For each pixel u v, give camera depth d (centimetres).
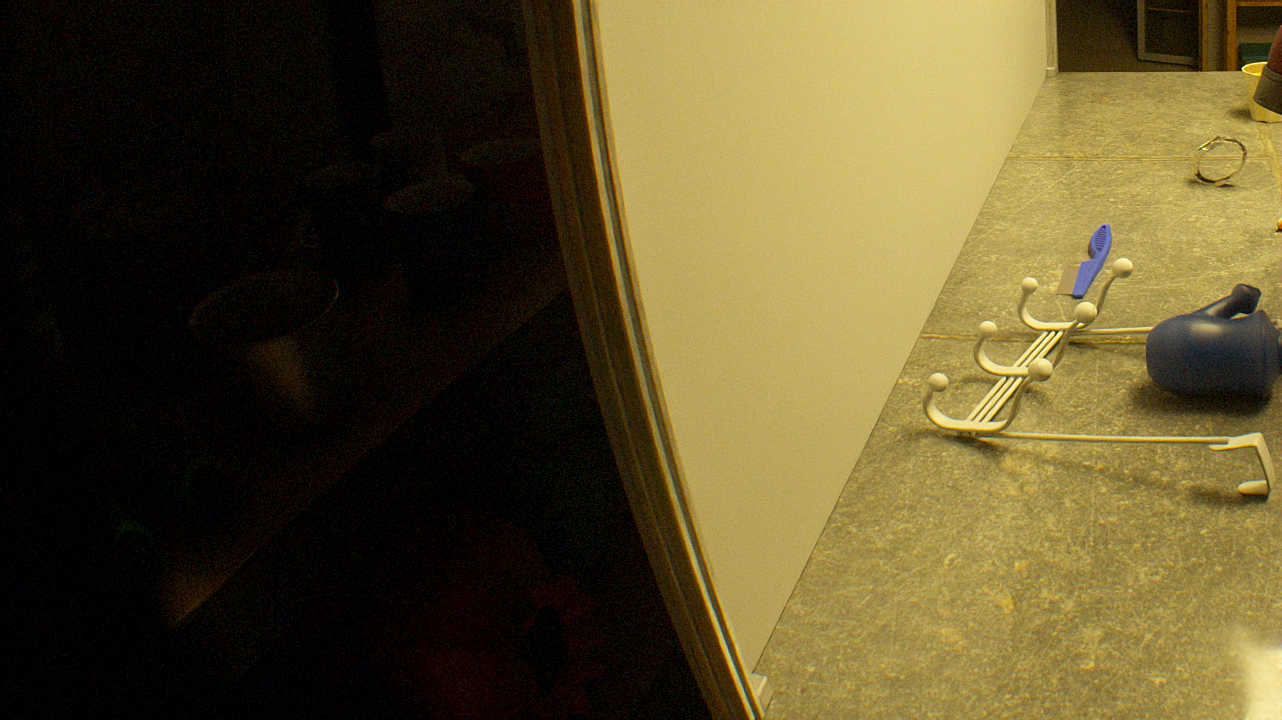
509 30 106.9
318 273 49.8
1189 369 79.2
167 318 43.4
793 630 53.0
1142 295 102.7
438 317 60.8
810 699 46.8
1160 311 98.9
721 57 53.1
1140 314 98.4
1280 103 75.8
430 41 107.8
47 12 46.6
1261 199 128.6
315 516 36.3
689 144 48.9
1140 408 80.9
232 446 39.0
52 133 46.7
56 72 47.7
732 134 54.3
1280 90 75.9
